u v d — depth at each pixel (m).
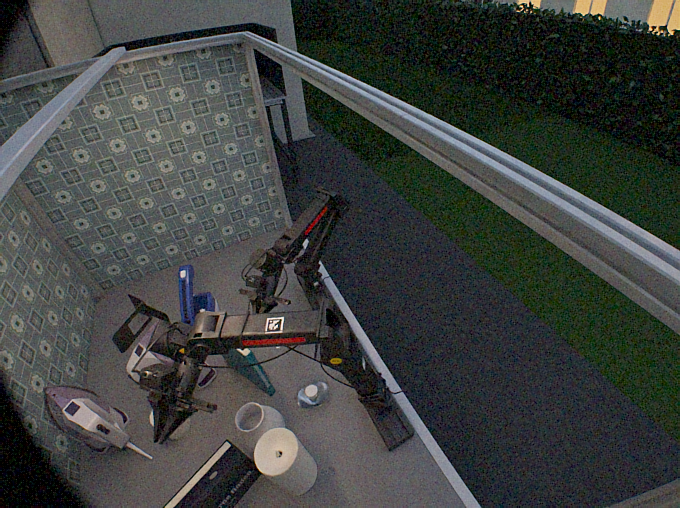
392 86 6.286
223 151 1.229
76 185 0.987
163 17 2.793
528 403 1.626
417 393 1.691
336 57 8.702
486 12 5.738
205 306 1.097
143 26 2.738
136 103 0.978
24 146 0.268
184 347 0.560
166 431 0.512
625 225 0.189
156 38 2.794
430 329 2.017
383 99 0.392
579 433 1.483
